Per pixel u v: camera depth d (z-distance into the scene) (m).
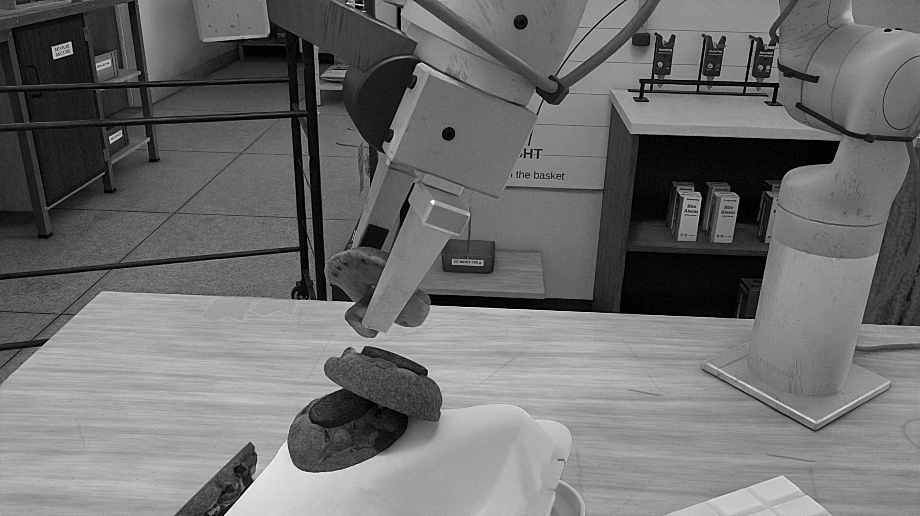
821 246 0.680
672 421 0.710
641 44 2.326
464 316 0.888
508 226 2.636
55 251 3.160
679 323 0.884
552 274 2.697
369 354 0.513
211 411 0.709
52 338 0.823
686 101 2.268
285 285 2.917
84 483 0.617
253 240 3.311
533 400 0.736
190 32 6.266
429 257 0.347
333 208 3.692
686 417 0.716
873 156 0.639
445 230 0.334
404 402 0.489
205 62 6.612
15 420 0.690
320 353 0.807
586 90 2.426
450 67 0.328
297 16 0.314
